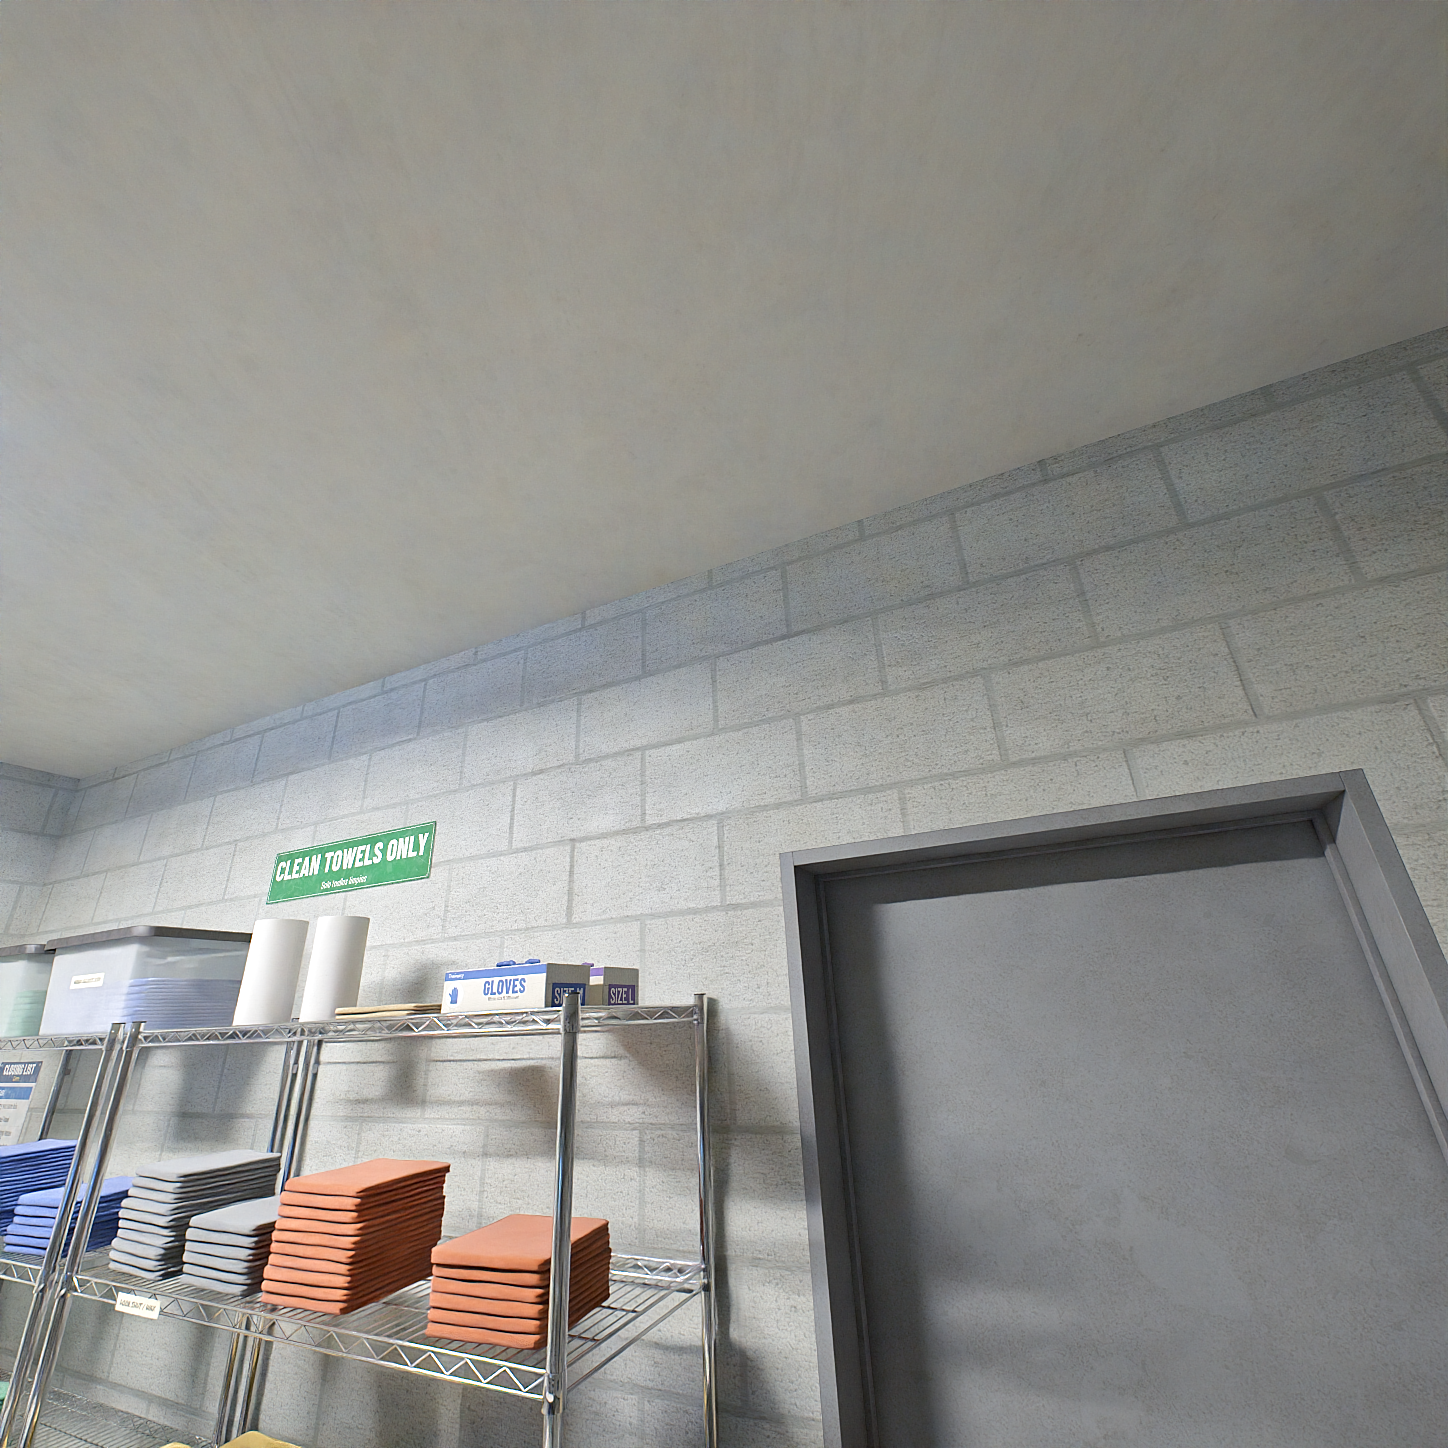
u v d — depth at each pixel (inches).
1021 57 33.06
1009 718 51.68
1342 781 41.59
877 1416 45.63
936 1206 48.26
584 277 42.01
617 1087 55.22
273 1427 58.19
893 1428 45.05
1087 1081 46.95
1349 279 44.26
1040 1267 44.63
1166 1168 43.61
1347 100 35.21
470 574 69.17
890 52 32.68
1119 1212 43.87
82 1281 74.59
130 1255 50.26
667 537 65.24
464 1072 62.16
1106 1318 42.40
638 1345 47.90
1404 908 38.35
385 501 59.05
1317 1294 38.87
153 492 56.78
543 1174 55.42
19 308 42.04
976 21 31.76
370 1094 66.02
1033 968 50.71
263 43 31.31
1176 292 44.61
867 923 57.12
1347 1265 38.76
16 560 63.88
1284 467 49.24
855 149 36.35
